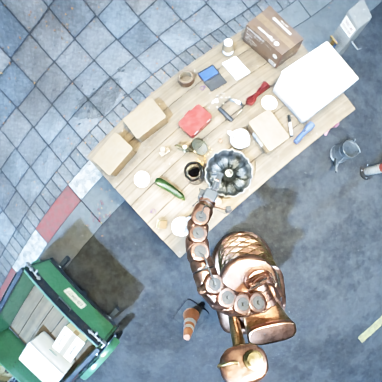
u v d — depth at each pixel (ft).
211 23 5.179
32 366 5.104
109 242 6.633
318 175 6.753
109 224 6.500
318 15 5.317
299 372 8.543
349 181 6.885
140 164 3.929
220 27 5.257
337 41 3.537
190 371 8.035
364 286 7.889
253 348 2.202
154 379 7.991
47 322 5.630
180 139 3.892
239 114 3.873
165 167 3.995
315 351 8.363
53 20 4.683
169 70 5.511
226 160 4.041
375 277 7.850
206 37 5.307
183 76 3.566
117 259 6.788
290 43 3.147
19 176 5.703
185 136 3.887
